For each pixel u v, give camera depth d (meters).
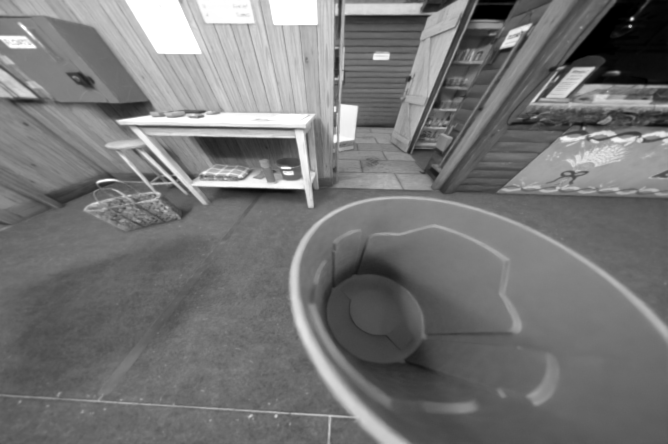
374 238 0.715
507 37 1.254
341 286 1.017
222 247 1.267
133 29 1.042
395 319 0.860
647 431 0.198
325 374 0.209
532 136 1.405
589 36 2.282
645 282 1.068
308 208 1.678
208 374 0.712
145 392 0.668
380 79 4.088
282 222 1.503
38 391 0.668
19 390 0.670
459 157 1.639
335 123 4.968
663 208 1.734
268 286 1.025
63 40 0.936
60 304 0.931
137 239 1.324
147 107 1.406
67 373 0.710
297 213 1.611
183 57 1.137
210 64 1.162
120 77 1.175
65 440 0.577
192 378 0.701
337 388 0.200
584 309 0.338
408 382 0.467
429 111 2.501
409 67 3.888
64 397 0.656
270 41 1.059
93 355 0.758
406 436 0.186
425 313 0.872
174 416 0.621
